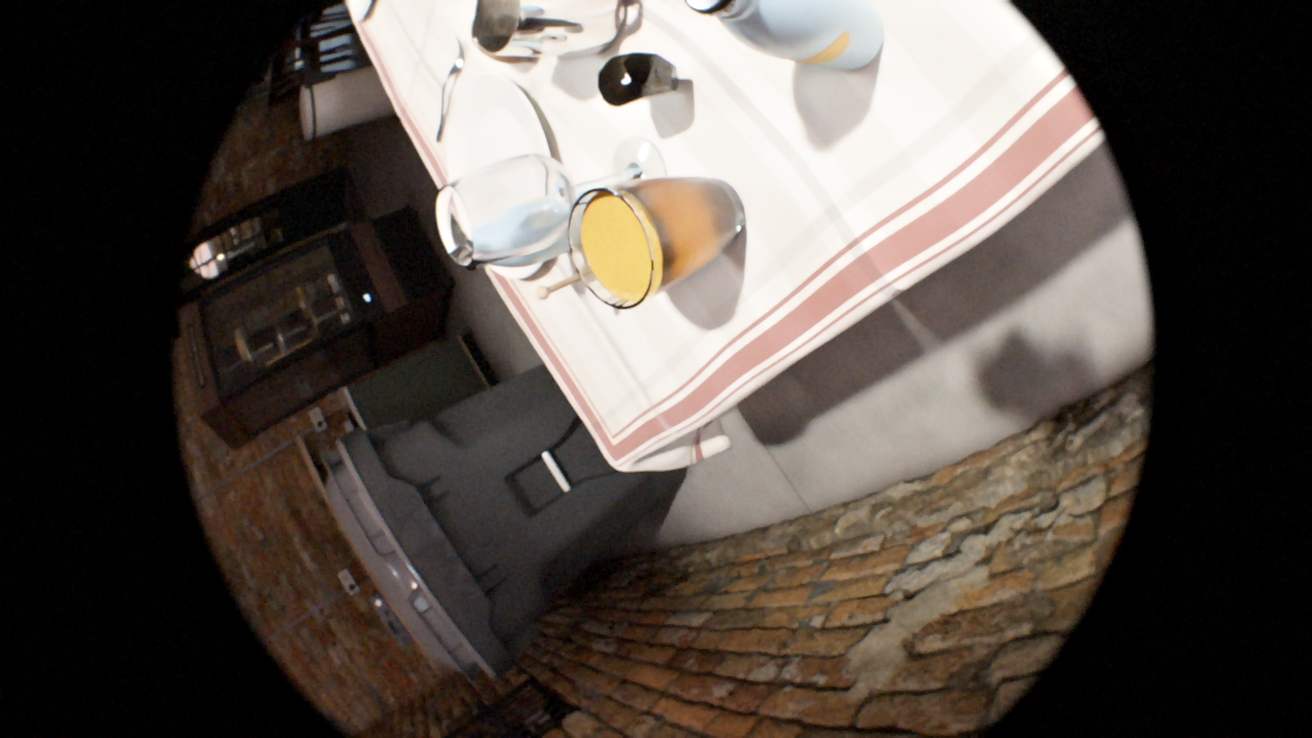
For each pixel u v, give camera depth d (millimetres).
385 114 2218
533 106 482
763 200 352
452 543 1187
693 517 2010
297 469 2361
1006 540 692
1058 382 810
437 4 528
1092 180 597
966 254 880
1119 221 580
